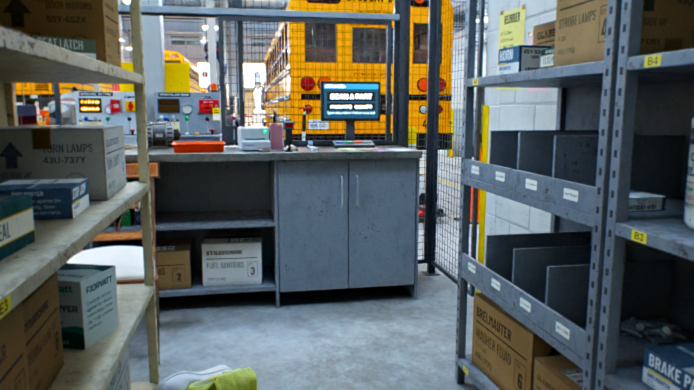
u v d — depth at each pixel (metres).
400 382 2.491
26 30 1.760
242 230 3.828
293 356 2.752
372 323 3.178
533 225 2.708
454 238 5.279
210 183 3.744
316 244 3.403
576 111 2.308
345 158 3.315
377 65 8.151
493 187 2.070
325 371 2.595
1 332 1.003
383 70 8.178
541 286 1.976
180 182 3.707
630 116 1.357
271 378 2.527
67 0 1.766
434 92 3.934
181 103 5.465
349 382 2.491
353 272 3.472
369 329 3.091
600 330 1.460
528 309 1.835
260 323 3.175
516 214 2.877
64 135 1.653
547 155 1.909
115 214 1.576
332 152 3.295
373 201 3.430
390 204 3.453
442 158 13.927
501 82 1.985
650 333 1.657
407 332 3.051
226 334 3.019
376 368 2.626
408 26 3.847
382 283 3.518
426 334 3.024
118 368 1.850
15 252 1.093
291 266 3.393
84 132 1.665
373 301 3.542
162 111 5.437
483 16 3.153
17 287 0.890
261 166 3.790
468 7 2.250
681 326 1.779
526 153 1.893
